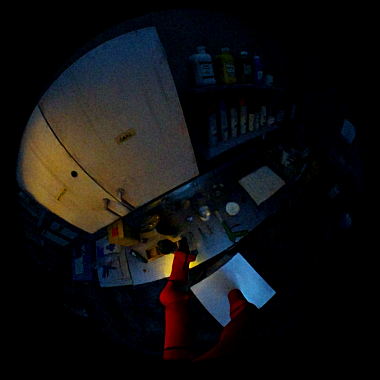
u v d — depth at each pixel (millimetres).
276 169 827
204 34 171
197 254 597
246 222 643
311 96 565
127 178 355
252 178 831
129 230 664
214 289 436
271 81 348
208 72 290
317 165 1046
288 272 706
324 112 493
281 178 754
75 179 234
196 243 646
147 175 389
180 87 392
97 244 812
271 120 594
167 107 257
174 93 233
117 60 98
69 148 169
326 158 843
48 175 146
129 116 226
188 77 363
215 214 744
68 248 679
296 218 1124
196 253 590
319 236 724
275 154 1047
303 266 626
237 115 506
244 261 504
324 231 702
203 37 188
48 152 117
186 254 352
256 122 605
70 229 564
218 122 521
